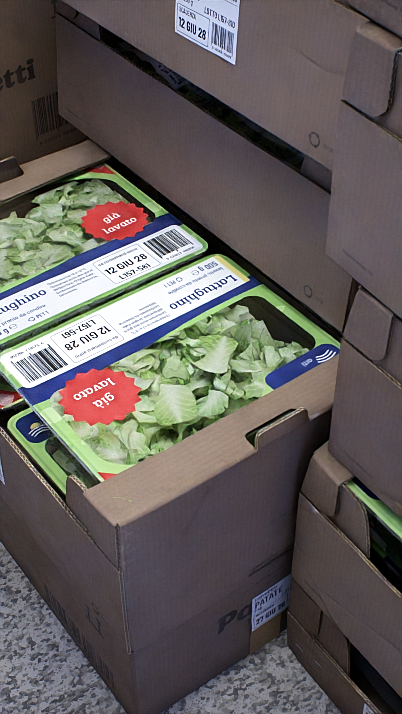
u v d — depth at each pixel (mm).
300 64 926
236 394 1106
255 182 1142
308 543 1106
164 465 980
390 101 754
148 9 1085
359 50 762
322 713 1215
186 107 1195
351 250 866
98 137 1395
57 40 1388
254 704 1224
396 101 752
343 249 877
